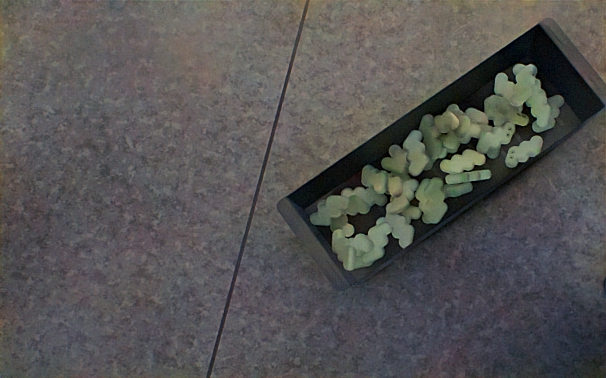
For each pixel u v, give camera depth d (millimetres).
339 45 1273
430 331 1209
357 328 1209
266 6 1281
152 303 1211
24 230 1225
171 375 1196
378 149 1209
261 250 1224
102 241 1224
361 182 1238
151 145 1246
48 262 1218
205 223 1230
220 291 1215
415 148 1194
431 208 1195
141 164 1242
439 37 1277
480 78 1223
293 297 1215
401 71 1268
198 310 1210
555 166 1248
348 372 1199
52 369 1195
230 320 1209
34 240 1223
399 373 1200
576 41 1278
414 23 1280
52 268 1217
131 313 1209
